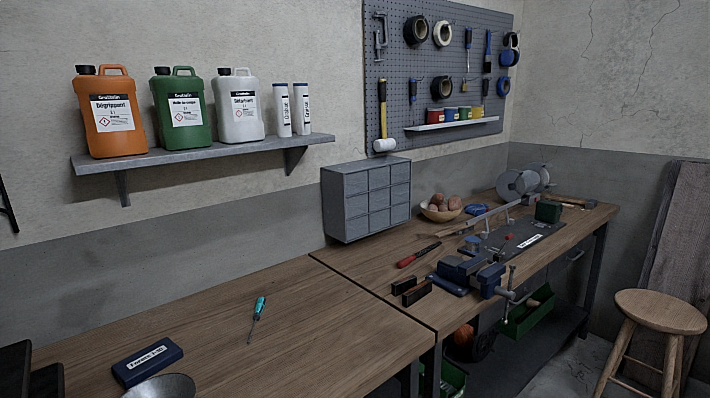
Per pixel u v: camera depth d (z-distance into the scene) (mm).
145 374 868
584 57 2029
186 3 1057
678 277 1785
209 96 1153
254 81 1094
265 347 970
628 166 1977
